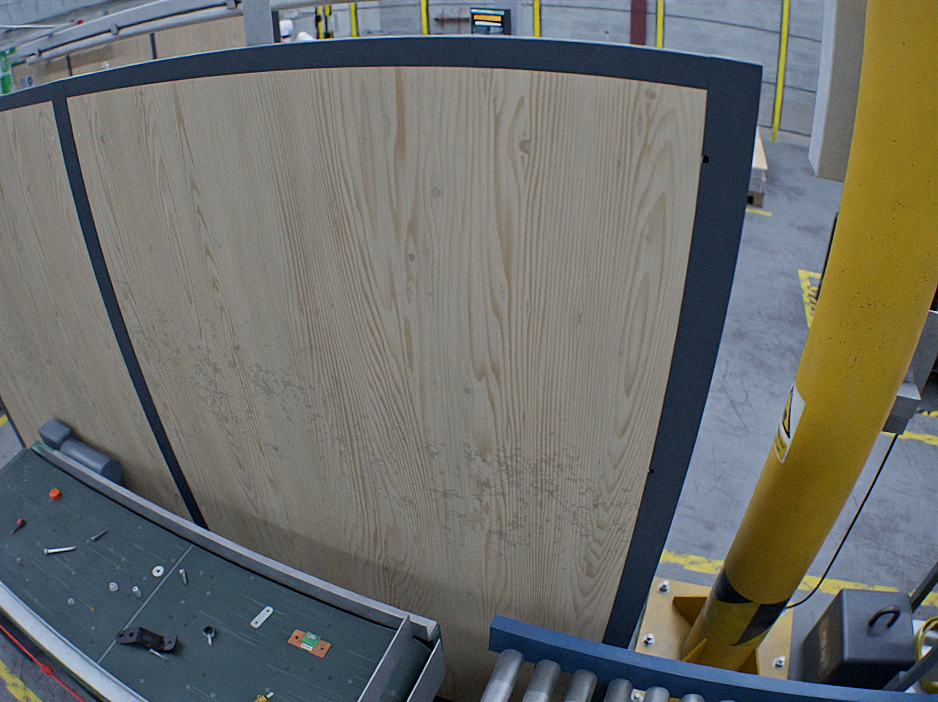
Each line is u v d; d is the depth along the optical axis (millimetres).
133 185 1004
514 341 879
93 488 1477
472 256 829
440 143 755
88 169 1031
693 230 692
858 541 2186
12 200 1206
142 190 1001
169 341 1208
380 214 846
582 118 672
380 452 1126
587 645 1097
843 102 990
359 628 1163
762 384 3108
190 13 1141
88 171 1034
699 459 2689
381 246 875
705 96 603
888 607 1459
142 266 1114
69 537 1315
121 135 950
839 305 1027
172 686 1014
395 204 829
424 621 1171
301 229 913
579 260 773
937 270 889
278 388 1141
